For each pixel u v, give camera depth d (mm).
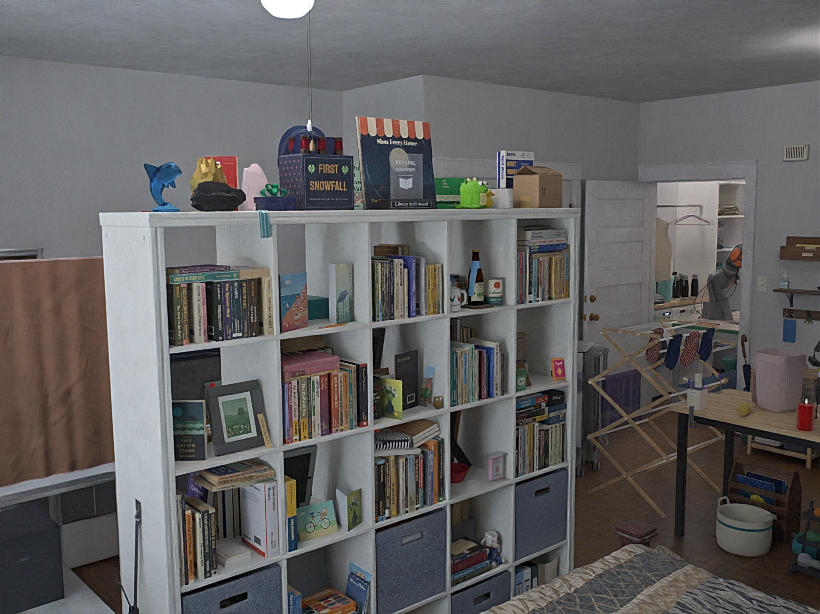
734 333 6511
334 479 2849
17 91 4504
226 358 2656
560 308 3322
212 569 2327
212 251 5354
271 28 3832
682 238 8115
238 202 2301
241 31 3890
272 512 2442
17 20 3625
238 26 3784
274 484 2439
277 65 4816
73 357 2795
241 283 2305
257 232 2416
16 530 3167
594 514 4678
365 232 2575
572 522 3401
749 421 3952
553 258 3190
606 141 6482
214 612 2338
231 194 2282
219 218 2230
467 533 3281
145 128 4990
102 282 2842
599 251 6326
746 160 6014
